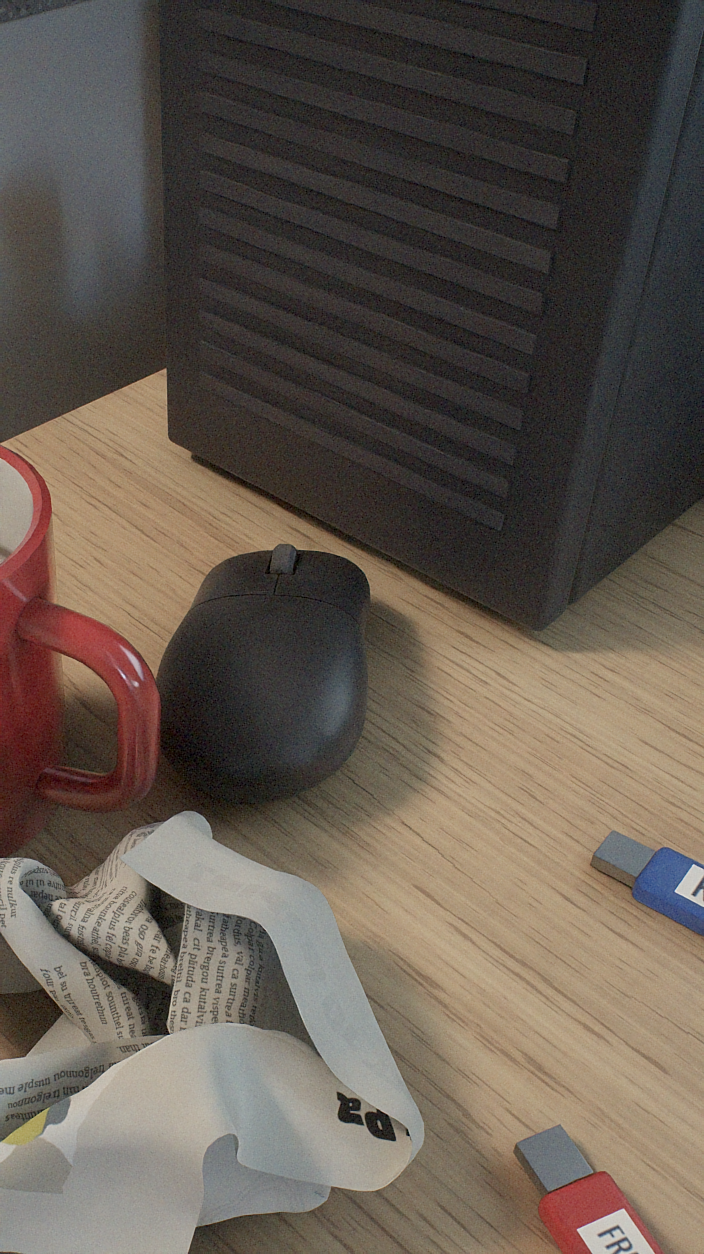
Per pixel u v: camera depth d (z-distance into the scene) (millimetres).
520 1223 290
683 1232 288
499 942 346
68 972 297
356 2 355
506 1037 324
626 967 340
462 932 348
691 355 403
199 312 461
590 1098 312
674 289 370
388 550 453
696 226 361
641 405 393
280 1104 274
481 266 369
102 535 480
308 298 420
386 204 380
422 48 349
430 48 347
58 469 512
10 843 361
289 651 372
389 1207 293
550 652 431
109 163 609
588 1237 279
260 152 404
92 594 454
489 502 410
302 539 477
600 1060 320
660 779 388
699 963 340
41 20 547
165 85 419
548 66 326
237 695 365
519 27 327
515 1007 331
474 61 340
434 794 384
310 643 374
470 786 387
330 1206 293
